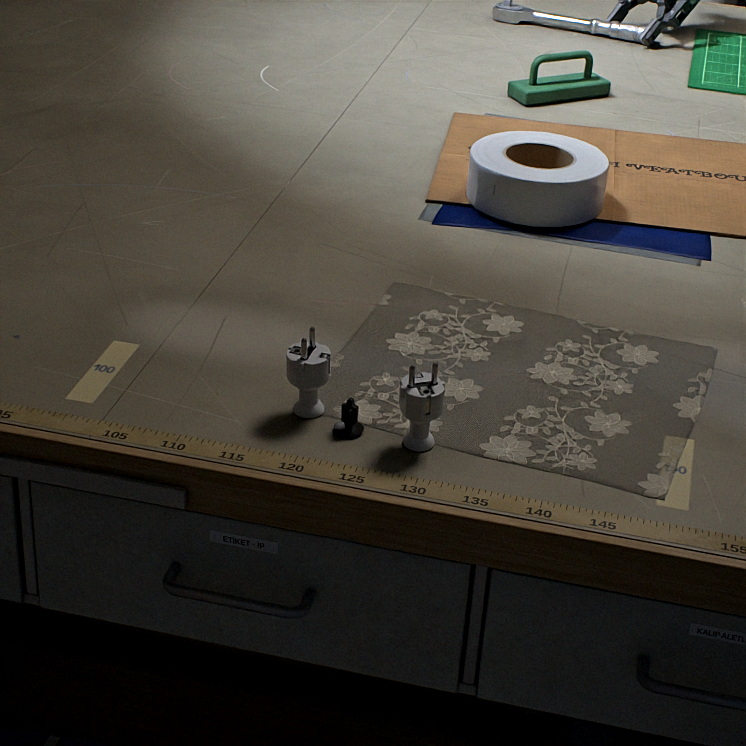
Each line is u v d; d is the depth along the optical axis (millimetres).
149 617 1271
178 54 2039
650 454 1200
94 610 1282
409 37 2173
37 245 1478
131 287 1408
